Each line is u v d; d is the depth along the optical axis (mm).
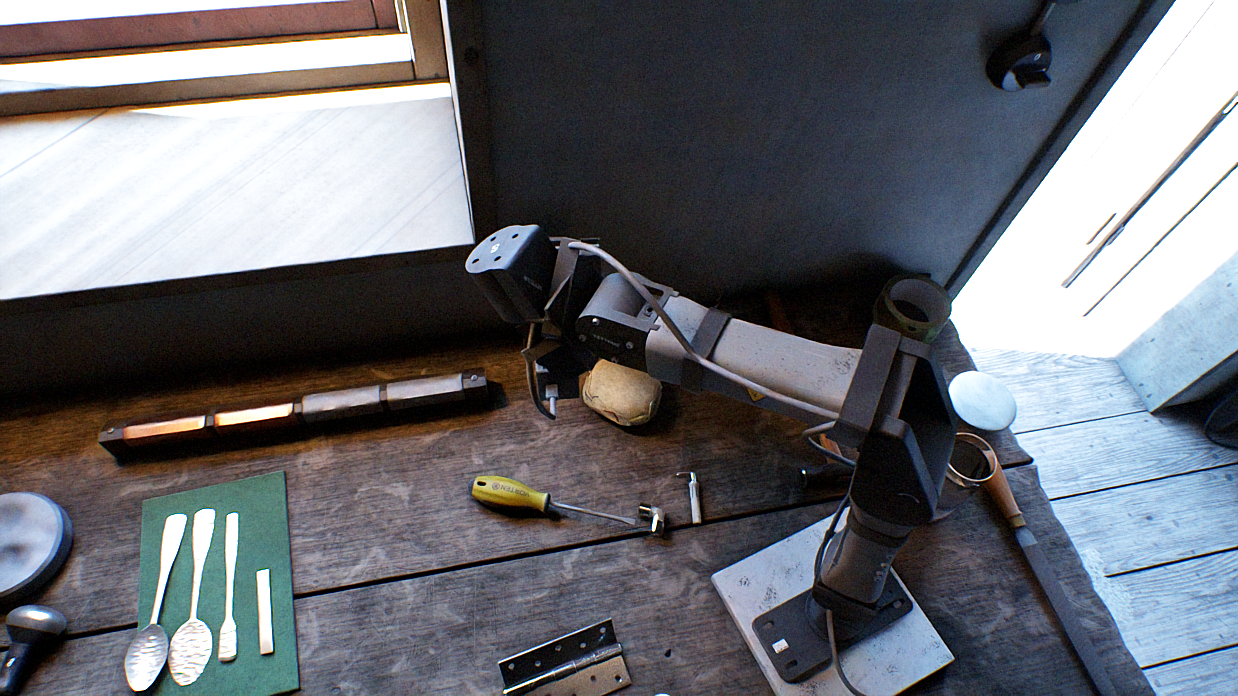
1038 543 970
